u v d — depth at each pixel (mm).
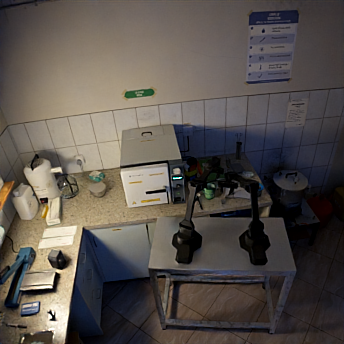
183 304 2608
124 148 2370
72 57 2222
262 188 2429
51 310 1625
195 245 1990
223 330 2377
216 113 2639
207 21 2169
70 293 1775
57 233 2206
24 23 2031
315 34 2295
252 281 2601
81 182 2722
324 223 3100
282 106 2653
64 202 2504
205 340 2322
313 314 2403
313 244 3015
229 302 2583
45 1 1948
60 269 1924
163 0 2051
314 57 2412
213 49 2303
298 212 2925
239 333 2343
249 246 1940
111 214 2340
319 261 2836
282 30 2255
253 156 2957
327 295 2530
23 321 1632
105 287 2811
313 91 2589
